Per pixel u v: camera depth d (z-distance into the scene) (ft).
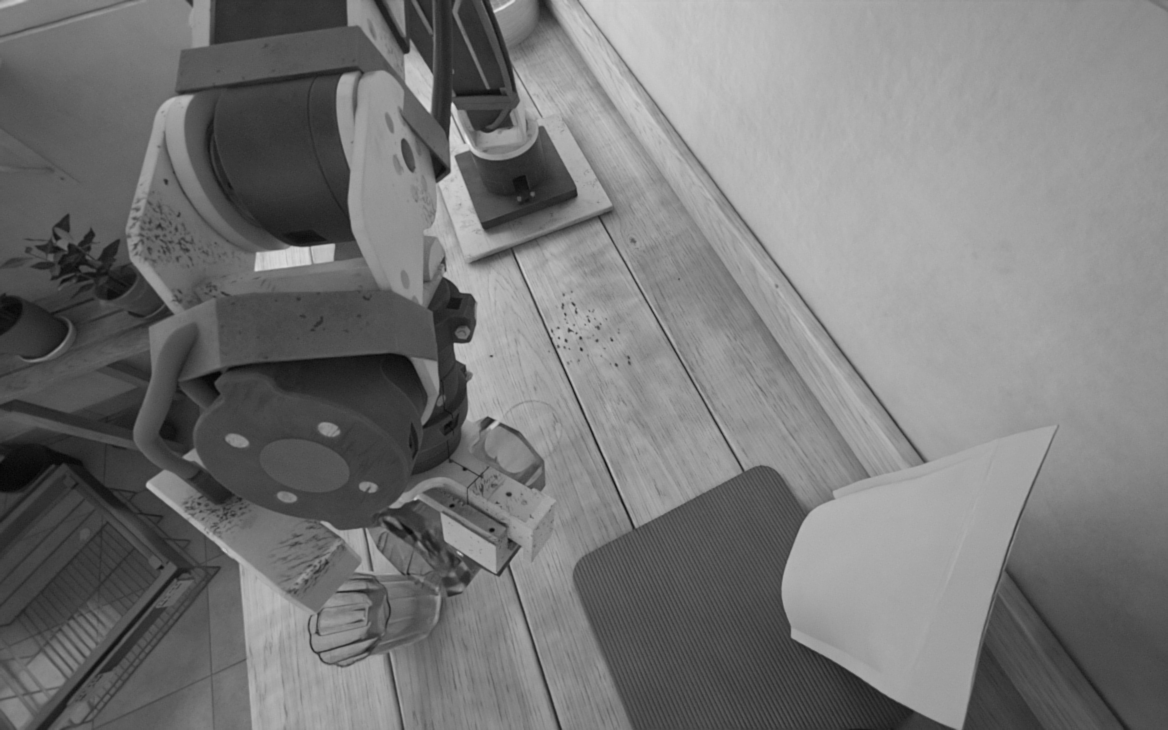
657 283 1.897
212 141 0.502
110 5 2.516
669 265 1.932
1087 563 0.996
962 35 0.819
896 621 0.818
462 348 1.824
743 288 1.832
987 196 0.888
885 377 1.365
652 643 1.355
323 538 0.568
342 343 0.436
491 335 1.841
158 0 2.539
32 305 3.182
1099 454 0.884
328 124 0.463
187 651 3.956
